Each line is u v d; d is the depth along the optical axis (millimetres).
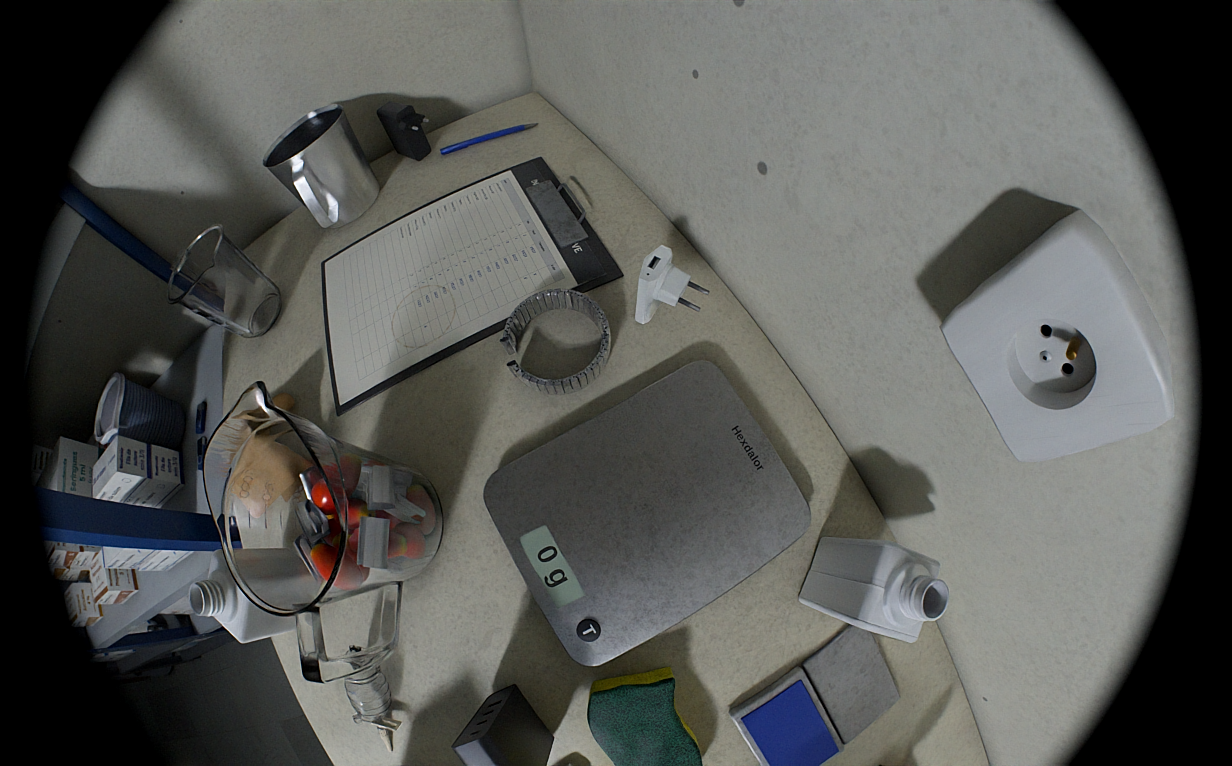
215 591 149
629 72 274
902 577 166
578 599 240
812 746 194
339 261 362
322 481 186
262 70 230
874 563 183
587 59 313
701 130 249
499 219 371
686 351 321
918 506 224
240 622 156
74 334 214
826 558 239
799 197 207
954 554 197
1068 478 100
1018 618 139
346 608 245
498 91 463
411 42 324
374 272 353
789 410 303
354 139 325
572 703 226
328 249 376
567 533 256
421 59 354
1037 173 72
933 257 142
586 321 332
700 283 345
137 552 222
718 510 260
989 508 158
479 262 352
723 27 164
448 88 416
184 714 678
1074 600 95
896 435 224
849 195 171
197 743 630
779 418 301
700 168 280
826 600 210
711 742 211
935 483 201
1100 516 81
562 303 323
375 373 313
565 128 436
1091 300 56
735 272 322
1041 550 120
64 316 184
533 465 272
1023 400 95
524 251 355
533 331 329
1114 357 53
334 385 311
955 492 184
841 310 226
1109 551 74
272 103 274
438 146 435
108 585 215
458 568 262
